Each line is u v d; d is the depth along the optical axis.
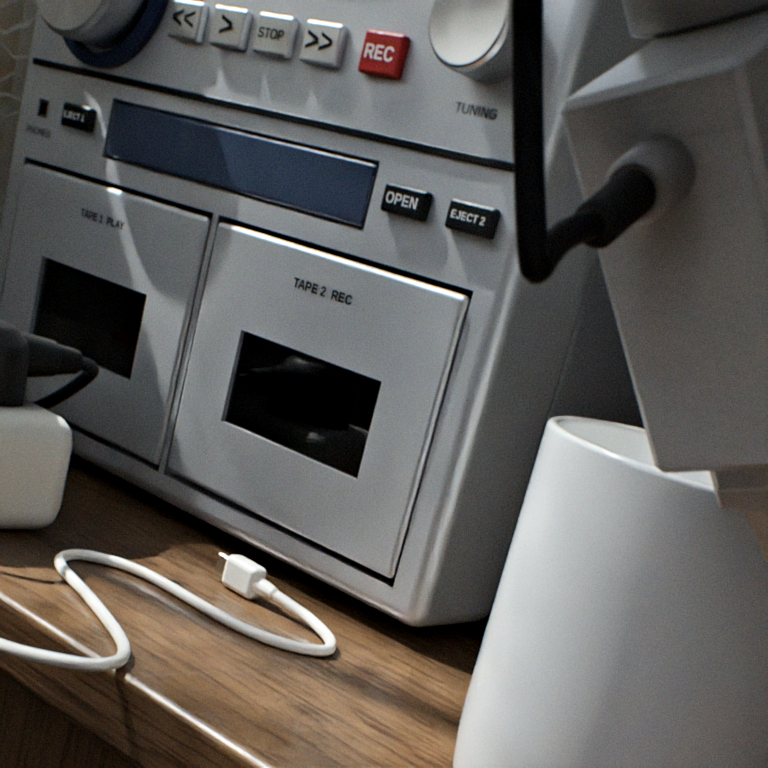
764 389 0.226
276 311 0.455
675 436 0.241
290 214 0.450
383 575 0.433
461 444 0.411
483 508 0.428
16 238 0.548
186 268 0.483
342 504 0.441
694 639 0.284
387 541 0.429
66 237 0.527
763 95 0.205
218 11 0.462
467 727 0.328
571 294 0.419
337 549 0.444
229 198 0.468
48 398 0.501
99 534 0.464
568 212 0.401
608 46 0.385
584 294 0.425
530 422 0.429
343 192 0.434
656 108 0.209
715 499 0.276
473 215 0.397
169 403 0.495
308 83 0.441
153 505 0.522
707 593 0.281
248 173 0.462
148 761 0.341
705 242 0.217
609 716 0.293
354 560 0.440
